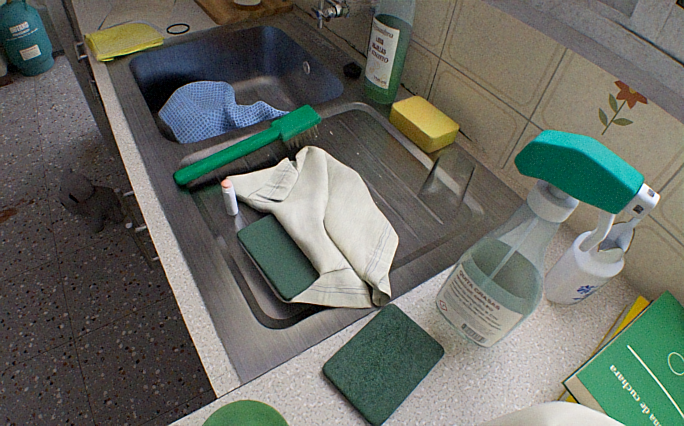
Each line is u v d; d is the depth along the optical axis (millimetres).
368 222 517
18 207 1644
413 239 524
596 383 346
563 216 274
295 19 935
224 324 426
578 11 476
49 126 2020
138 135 625
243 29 894
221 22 899
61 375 1199
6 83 2280
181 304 441
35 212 1631
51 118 2067
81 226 1596
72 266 1469
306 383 393
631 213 232
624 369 354
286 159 597
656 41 409
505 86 556
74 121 2053
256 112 801
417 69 705
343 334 428
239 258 490
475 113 627
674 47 391
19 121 2045
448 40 614
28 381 1174
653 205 219
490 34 540
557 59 467
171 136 863
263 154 619
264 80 1010
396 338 418
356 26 810
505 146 600
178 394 1196
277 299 456
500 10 509
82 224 1603
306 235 452
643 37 429
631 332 381
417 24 658
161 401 1178
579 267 409
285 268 445
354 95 728
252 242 466
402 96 739
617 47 451
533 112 532
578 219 531
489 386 397
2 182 1738
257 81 1006
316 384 392
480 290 361
